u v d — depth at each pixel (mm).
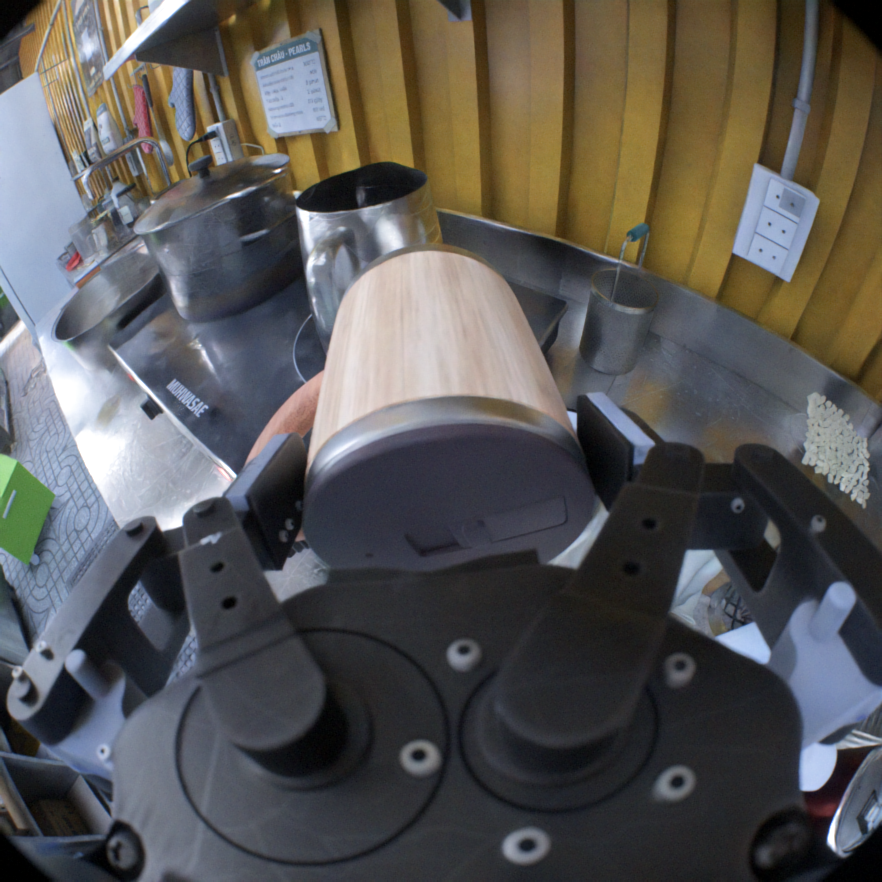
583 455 108
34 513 1226
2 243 933
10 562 1219
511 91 417
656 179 399
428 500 96
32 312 1271
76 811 505
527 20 312
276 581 364
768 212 292
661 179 401
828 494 351
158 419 503
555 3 262
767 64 178
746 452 66
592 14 264
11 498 1075
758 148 269
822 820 65
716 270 425
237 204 392
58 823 375
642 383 474
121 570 59
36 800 383
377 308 123
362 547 111
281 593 356
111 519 1362
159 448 471
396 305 119
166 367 456
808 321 382
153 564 71
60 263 1179
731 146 292
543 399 99
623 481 83
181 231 379
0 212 836
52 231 1176
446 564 122
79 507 1411
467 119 470
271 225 408
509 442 84
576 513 107
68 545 1293
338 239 275
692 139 332
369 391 96
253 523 86
